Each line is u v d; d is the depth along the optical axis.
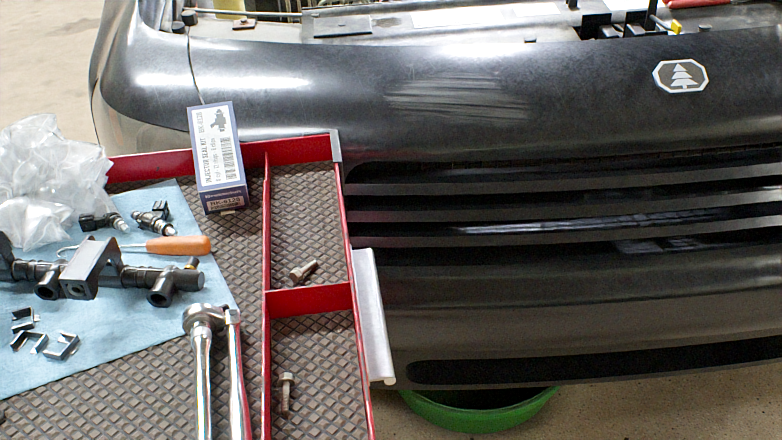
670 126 1.022
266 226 0.710
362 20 1.313
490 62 1.070
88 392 0.588
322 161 0.837
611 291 1.127
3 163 0.738
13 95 2.840
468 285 1.133
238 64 1.121
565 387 1.632
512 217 1.083
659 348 1.348
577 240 1.106
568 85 1.037
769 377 1.630
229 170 0.745
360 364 0.573
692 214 1.132
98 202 0.747
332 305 0.645
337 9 1.339
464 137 1.026
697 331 1.178
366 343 0.684
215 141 0.761
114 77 1.174
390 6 1.342
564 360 1.338
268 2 1.536
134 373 0.601
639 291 1.127
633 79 1.039
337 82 1.073
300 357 0.608
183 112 1.097
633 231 1.108
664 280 1.132
